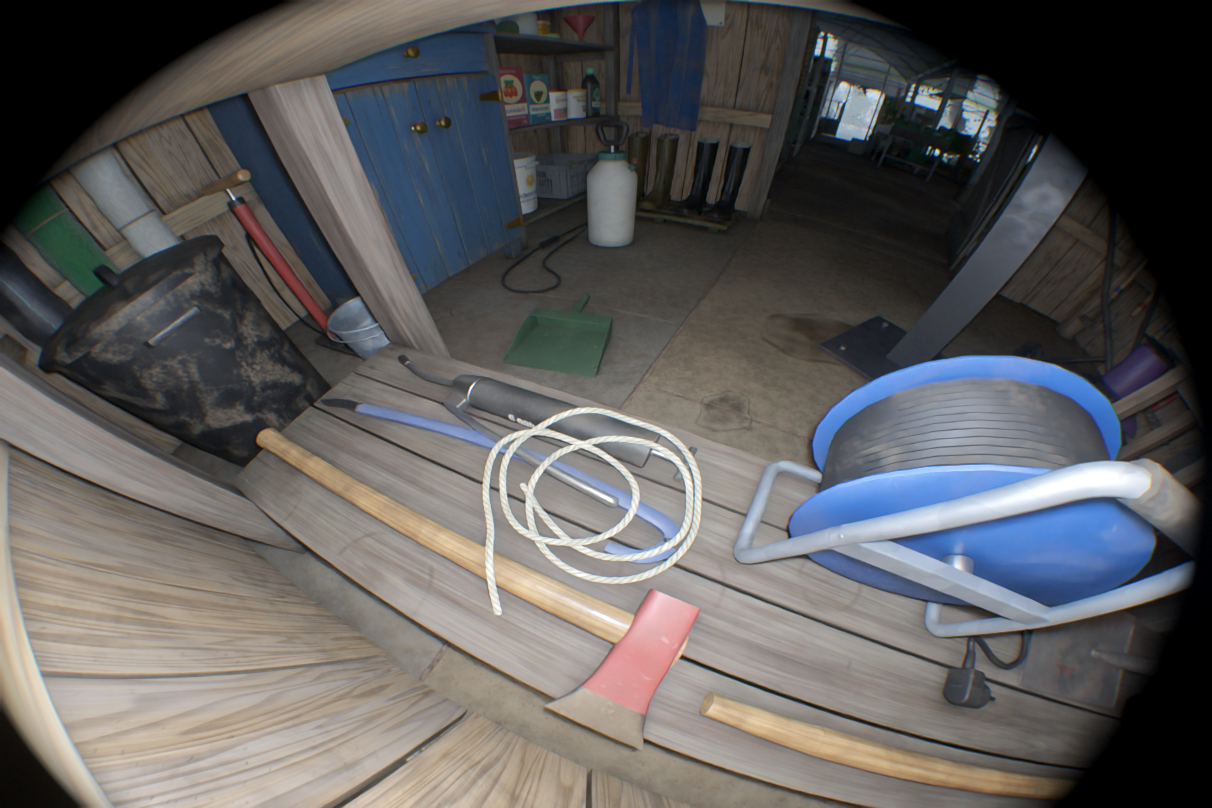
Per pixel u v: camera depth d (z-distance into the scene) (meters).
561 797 0.278
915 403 0.208
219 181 0.428
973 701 0.224
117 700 0.114
